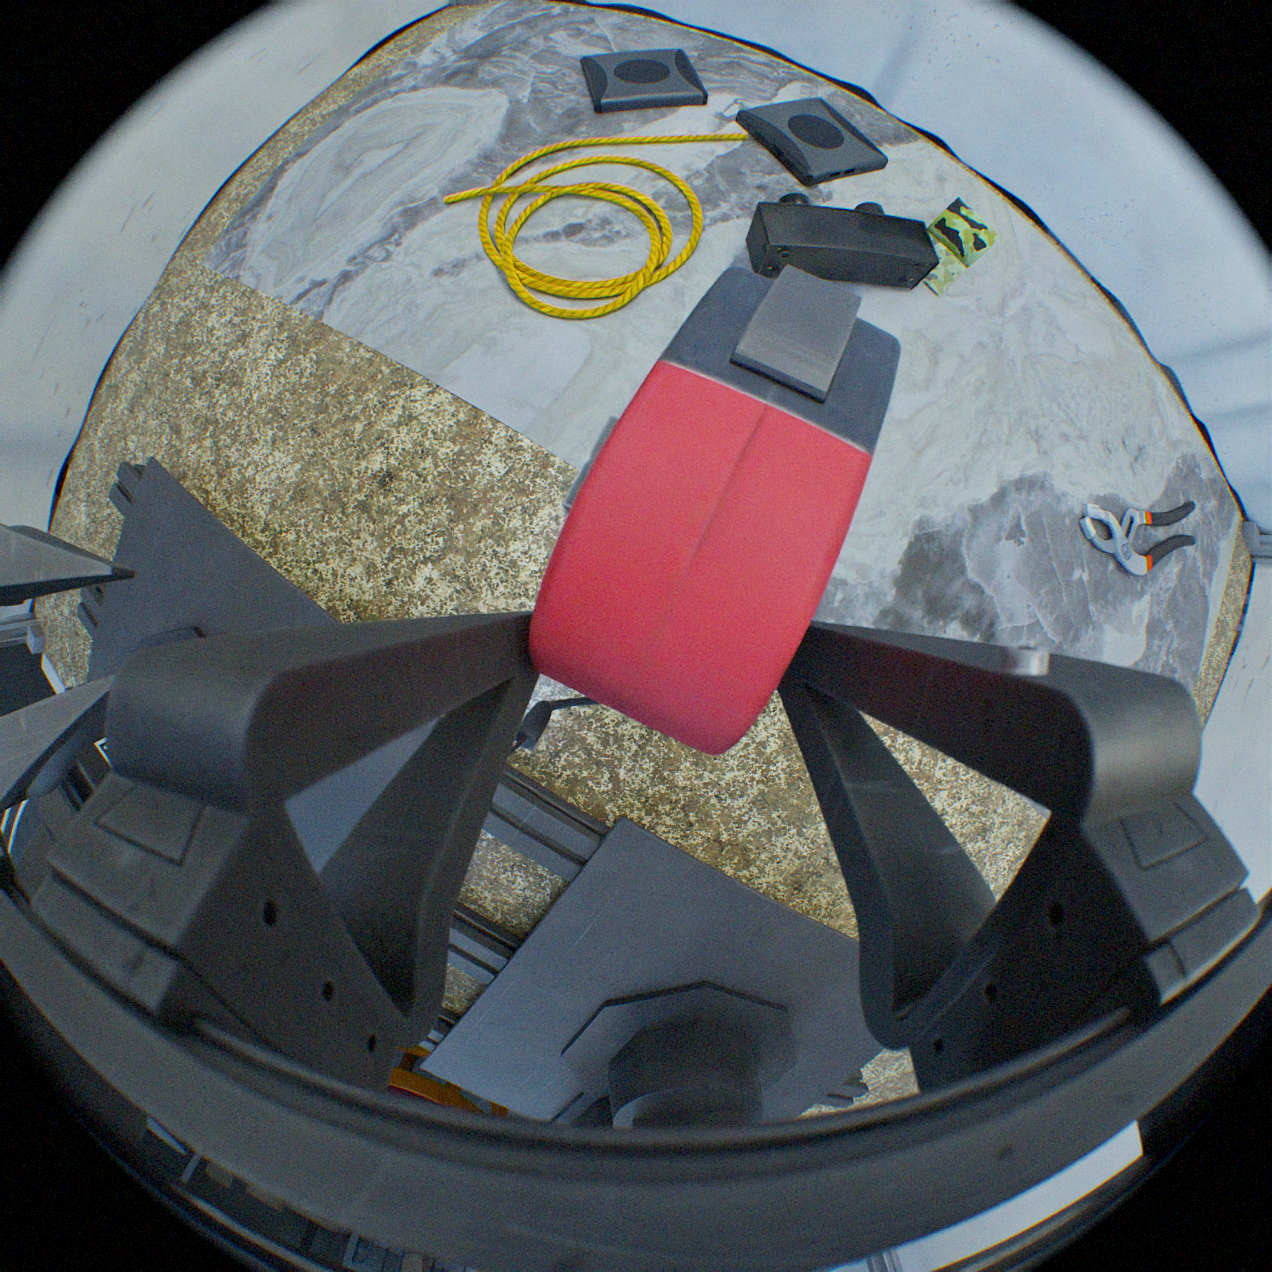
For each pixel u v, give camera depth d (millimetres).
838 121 321
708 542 72
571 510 75
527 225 358
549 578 76
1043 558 396
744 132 343
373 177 343
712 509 72
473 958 403
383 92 320
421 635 58
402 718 53
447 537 393
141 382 363
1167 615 404
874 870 62
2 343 145
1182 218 160
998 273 360
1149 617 404
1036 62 126
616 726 412
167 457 377
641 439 73
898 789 72
